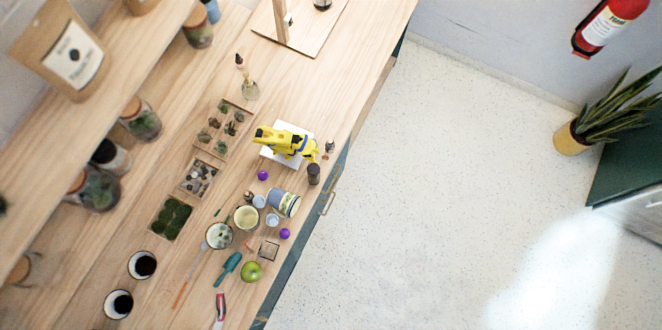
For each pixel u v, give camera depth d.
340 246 2.614
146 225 1.663
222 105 1.842
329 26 1.946
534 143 2.841
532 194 2.745
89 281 1.632
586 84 2.621
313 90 1.881
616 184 2.491
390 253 2.612
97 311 1.603
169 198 1.724
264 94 1.868
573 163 2.812
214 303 1.626
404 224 2.664
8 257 0.973
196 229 1.699
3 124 1.021
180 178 1.717
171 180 1.750
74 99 1.055
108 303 1.577
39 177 1.026
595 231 2.693
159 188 1.739
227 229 1.562
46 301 1.250
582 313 2.554
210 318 1.611
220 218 1.714
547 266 2.623
